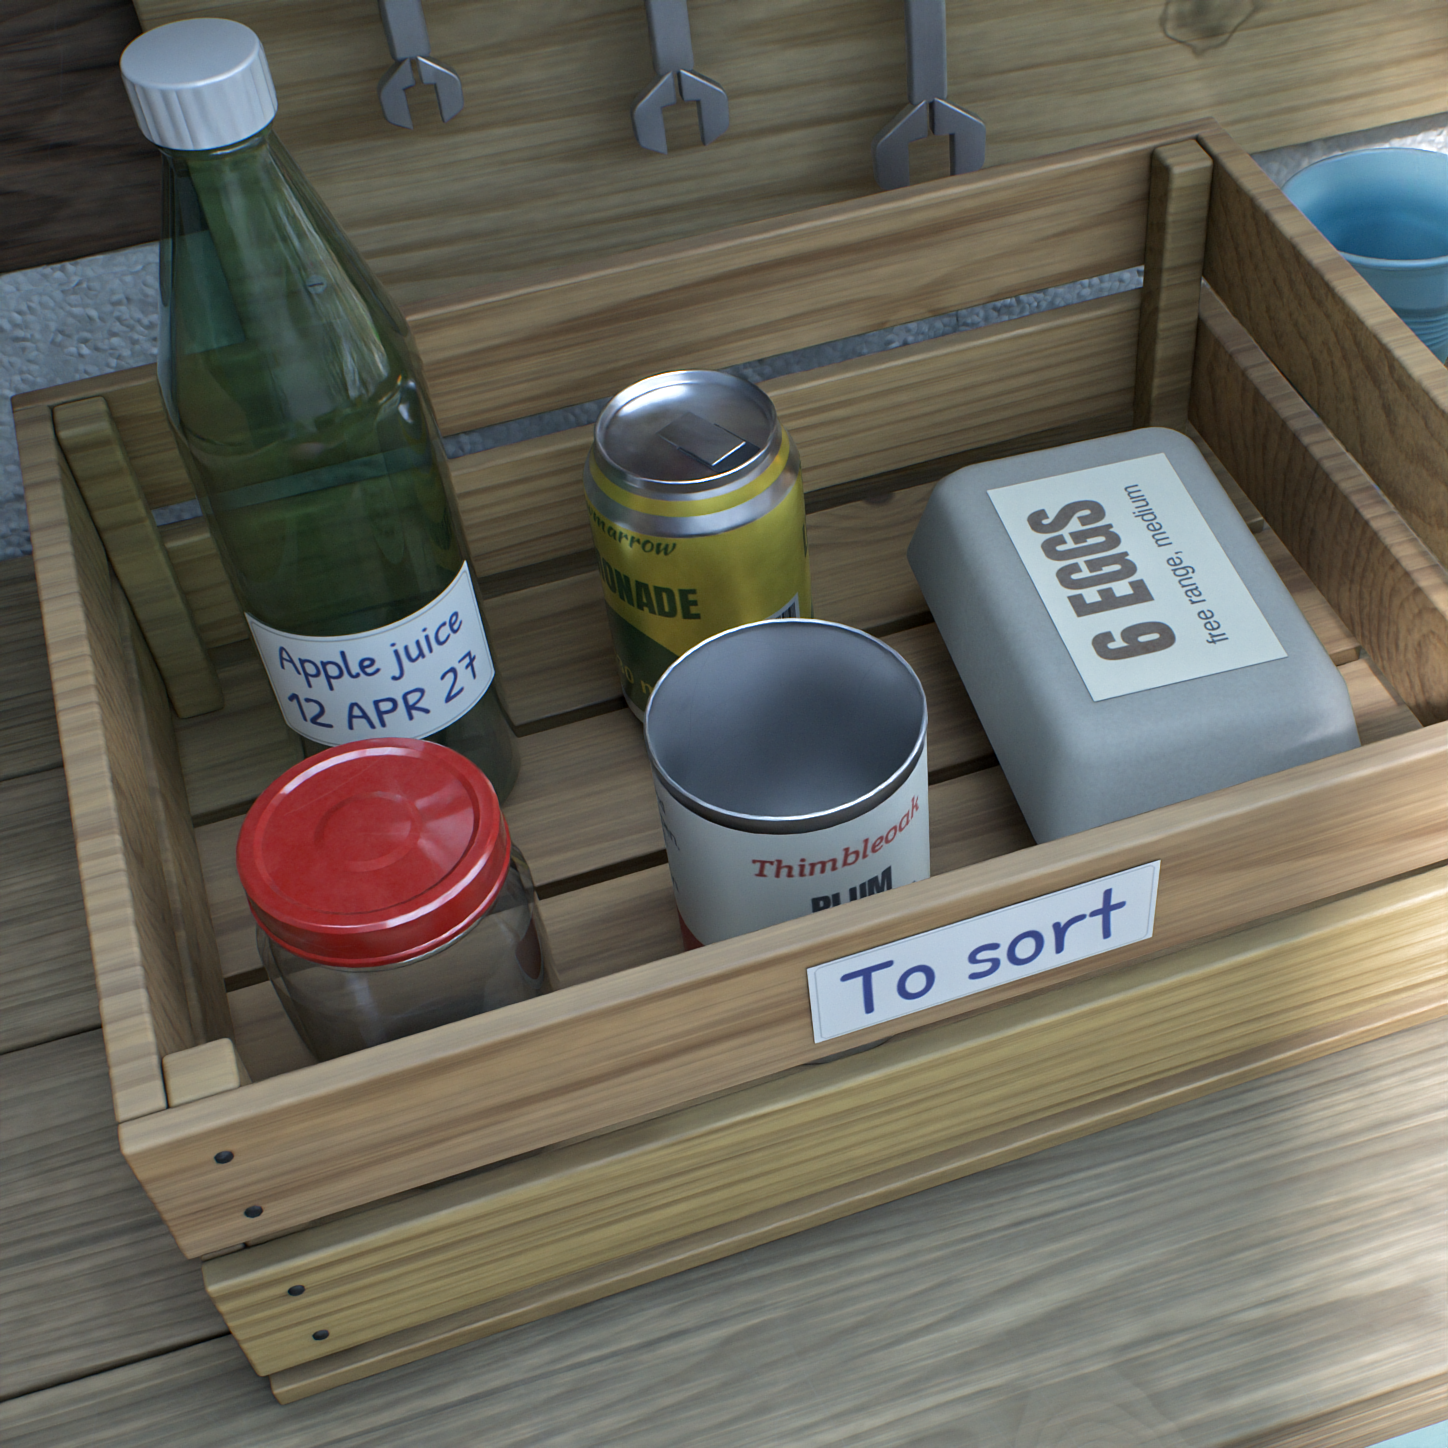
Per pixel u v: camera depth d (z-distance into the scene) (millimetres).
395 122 658
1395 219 770
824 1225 562
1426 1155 569
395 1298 508
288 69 665
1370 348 605
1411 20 786
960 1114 538
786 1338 540
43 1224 571
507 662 699
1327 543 669
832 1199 558
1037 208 674
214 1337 550
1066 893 480
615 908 627
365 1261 492
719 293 655
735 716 570
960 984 492
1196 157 666
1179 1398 525
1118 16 745
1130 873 483
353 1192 469
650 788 659
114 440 601
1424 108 819
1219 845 488
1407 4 780
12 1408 535
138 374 609
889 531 736
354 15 659
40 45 652
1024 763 596
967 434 735
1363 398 618
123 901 475
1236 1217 559
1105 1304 543
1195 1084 578
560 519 699
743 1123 505
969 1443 519
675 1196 519
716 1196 526
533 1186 494
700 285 650
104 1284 558
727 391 609
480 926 625
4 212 688
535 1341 542
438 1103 456
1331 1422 530
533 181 721
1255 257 658
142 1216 572
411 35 640
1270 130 804
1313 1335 535
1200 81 777
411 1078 446
